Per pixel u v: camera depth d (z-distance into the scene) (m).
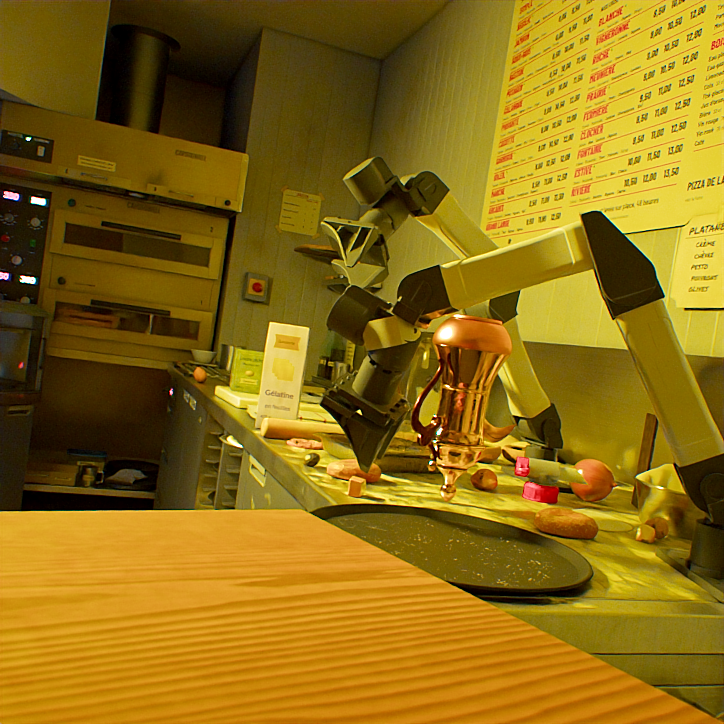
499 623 0.403
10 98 3.125
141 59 3.900
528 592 0.745
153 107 3.964
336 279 3.517
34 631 0.311
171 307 3.645
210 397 2.258
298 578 0.429
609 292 0.904
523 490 1.318
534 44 2.364
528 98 2.356
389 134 3.581
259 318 3.740
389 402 1.050
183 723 0.257
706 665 0.828
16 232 3.435
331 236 1.235
